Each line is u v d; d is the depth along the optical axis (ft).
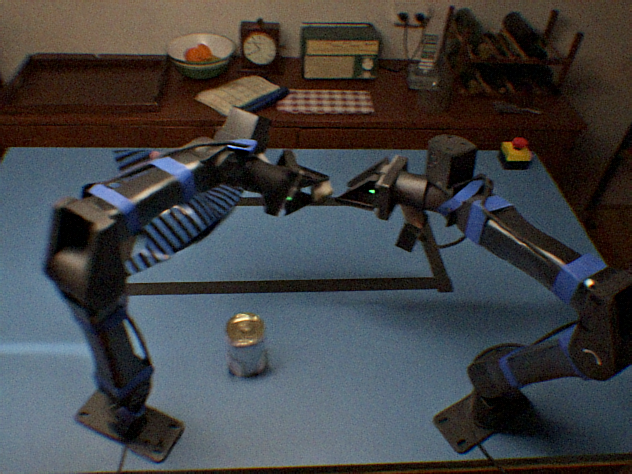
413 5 6.226
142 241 4.054
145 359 2.707
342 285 3.812
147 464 2.807
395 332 3.525
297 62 6.571
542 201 4.648
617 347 1.973
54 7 6.101
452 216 2.635
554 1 6.345
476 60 5.786
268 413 3.056
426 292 3.799
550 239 2.267
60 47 6.441
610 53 6.861
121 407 2.734
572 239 4.294
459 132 5.765
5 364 3.211
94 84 5.881
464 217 2.563
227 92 5.732
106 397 2.816
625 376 3.346
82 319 2.243
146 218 2.228
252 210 4.381
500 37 6.320
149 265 3.857
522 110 5.822
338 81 6.243
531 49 5.669
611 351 1.968
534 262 2.233
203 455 2.858
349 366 3.315
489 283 3.892
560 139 5.898
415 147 5.878
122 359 2.500
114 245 2.044
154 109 5.498
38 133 5.504
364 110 5.709
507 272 3.984
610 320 1.930
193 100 5.762
